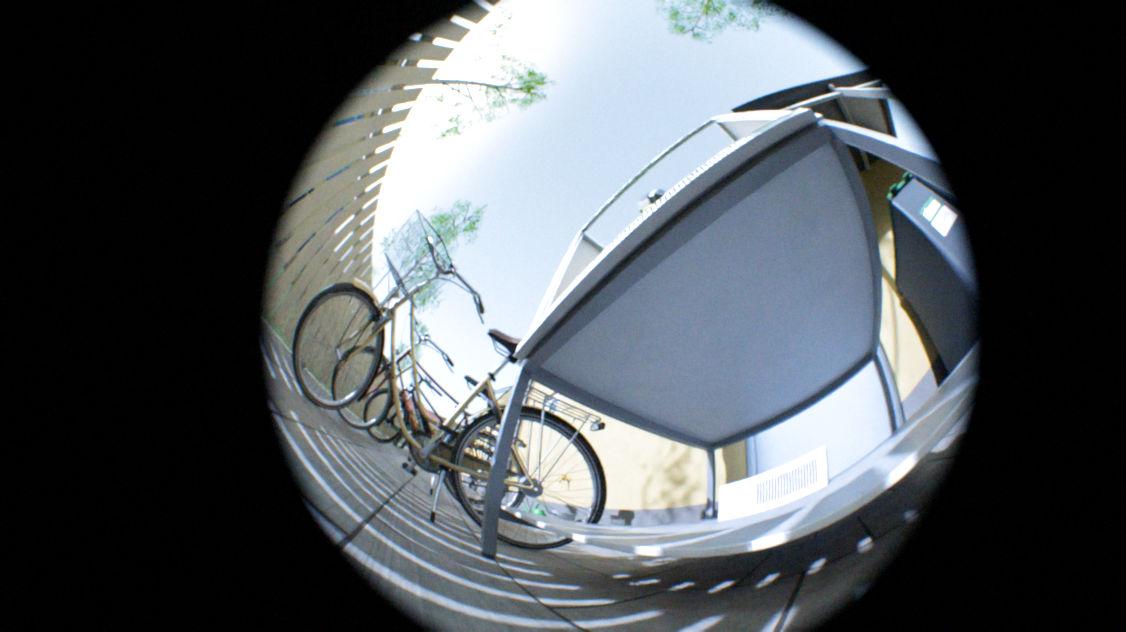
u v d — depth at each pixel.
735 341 0.666
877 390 0.612
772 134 0.242
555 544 0.662
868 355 0.651
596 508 0.883
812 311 0.552
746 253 0.472
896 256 0.416
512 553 0.440
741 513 0.484
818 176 0.279
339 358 0.309
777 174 0.293
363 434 0.678
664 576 0.395
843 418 0.783
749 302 0.564
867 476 0.073
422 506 0.414
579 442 1.013
